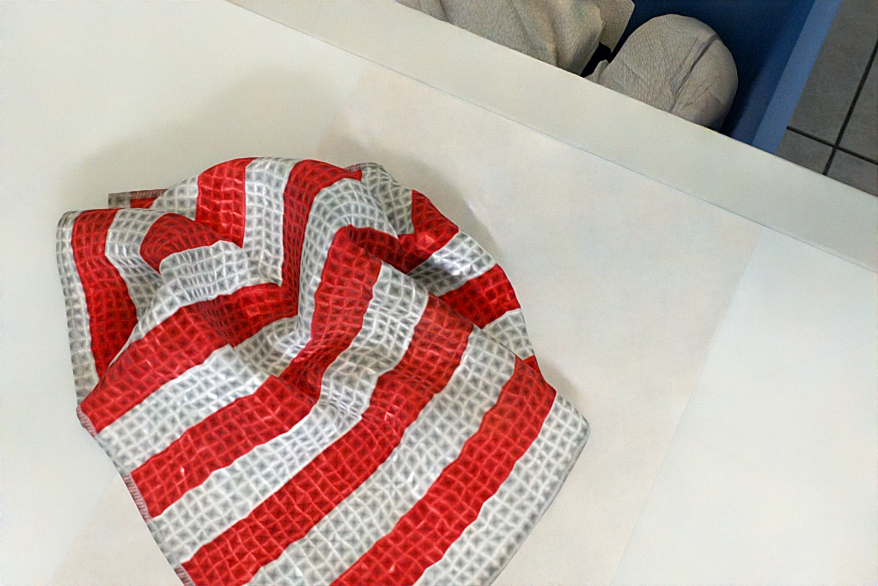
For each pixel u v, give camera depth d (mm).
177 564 455
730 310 500
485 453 455
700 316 498
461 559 452
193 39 558
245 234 500
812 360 490
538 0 1214
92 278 496
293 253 485
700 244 512
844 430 478
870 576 454
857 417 480
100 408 469
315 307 460
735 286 504
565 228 516
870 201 520
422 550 454
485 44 555
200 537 459
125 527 464
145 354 454
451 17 1179
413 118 539
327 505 463
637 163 529
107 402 468
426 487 456
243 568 454
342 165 529
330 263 449
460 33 558
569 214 519
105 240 484
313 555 456
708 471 471
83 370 488
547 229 516
